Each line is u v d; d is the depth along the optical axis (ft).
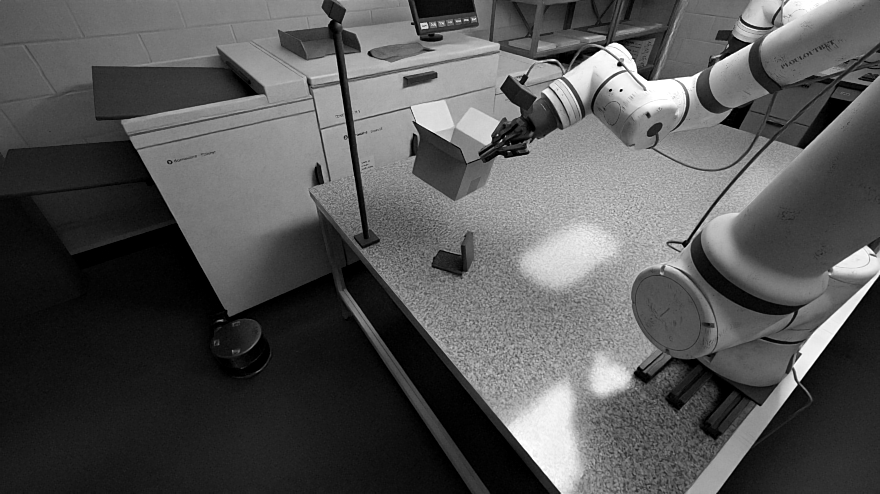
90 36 5.365
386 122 5.505
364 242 3.611
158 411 4.815
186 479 4.217
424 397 4.971
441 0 5.604
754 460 4.387
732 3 10.551
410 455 4.418
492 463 4.353
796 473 4.282
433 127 3.255
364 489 4.146
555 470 2.115
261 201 5.013
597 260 3.480
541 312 2.999
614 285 3.233
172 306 6.170
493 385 2.513
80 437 4.564
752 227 1.581
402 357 5.440
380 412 4.814
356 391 5.033
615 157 5.092
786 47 1.755
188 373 5.232
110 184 4.388
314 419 4.742
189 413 4.796
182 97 4.473
